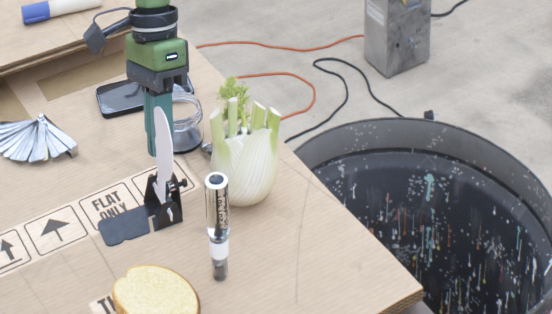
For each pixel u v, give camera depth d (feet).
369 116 11.174
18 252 5.015
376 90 11.512
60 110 5.859
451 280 7.386
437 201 7.276
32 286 4.833
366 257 4.762
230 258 4.851
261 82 11.827
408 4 11.397
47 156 5.501
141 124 5.691
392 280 4.630
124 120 5.733
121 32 6.116
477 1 12.678
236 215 5.070
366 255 4.772
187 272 4.809
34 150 5.541
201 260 4.859
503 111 11.026
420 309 4.625
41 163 5.516
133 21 5.012
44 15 6.185
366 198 7.377
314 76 11.819
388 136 7.319
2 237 5.106
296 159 5.345
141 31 5.002
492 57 11.776
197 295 4.553
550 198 6.523
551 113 10.927
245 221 5.031
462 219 7.200
